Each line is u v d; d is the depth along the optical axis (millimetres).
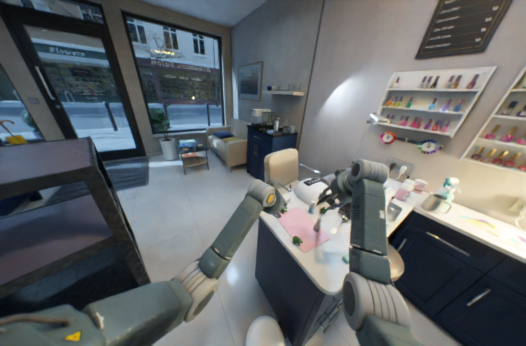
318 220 714
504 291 751
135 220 1670
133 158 3089
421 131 1101
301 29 1770
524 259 683
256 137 2169
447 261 899
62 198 1909
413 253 1034
